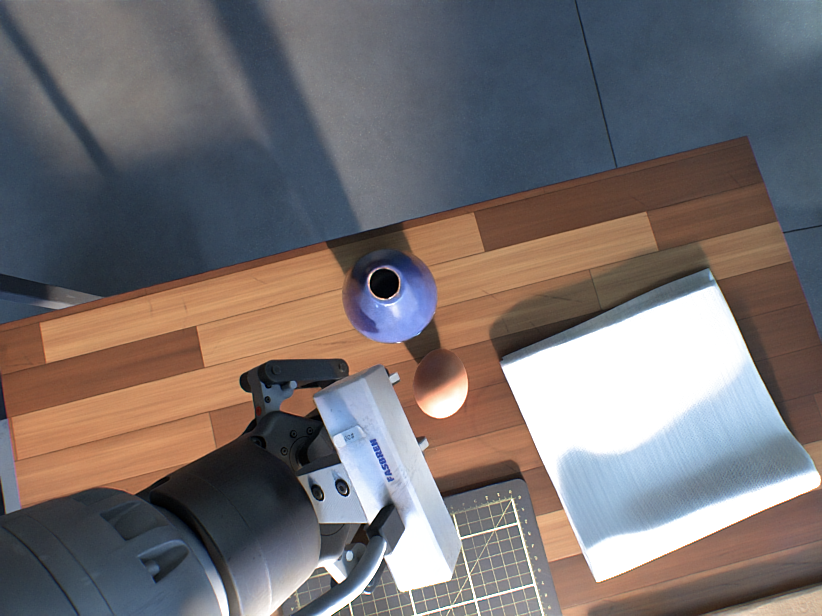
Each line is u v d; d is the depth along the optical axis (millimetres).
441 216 423
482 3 1263
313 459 238
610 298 412
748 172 424
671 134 1214
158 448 402
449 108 1229
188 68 1251
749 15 1250
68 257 1194
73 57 1258
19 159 1226
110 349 412
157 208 1207
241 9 1269
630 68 1236
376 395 190
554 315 411
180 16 1269
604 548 374
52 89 1248
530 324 410
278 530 191
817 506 390
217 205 1206
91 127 1235
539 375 400
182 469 201
